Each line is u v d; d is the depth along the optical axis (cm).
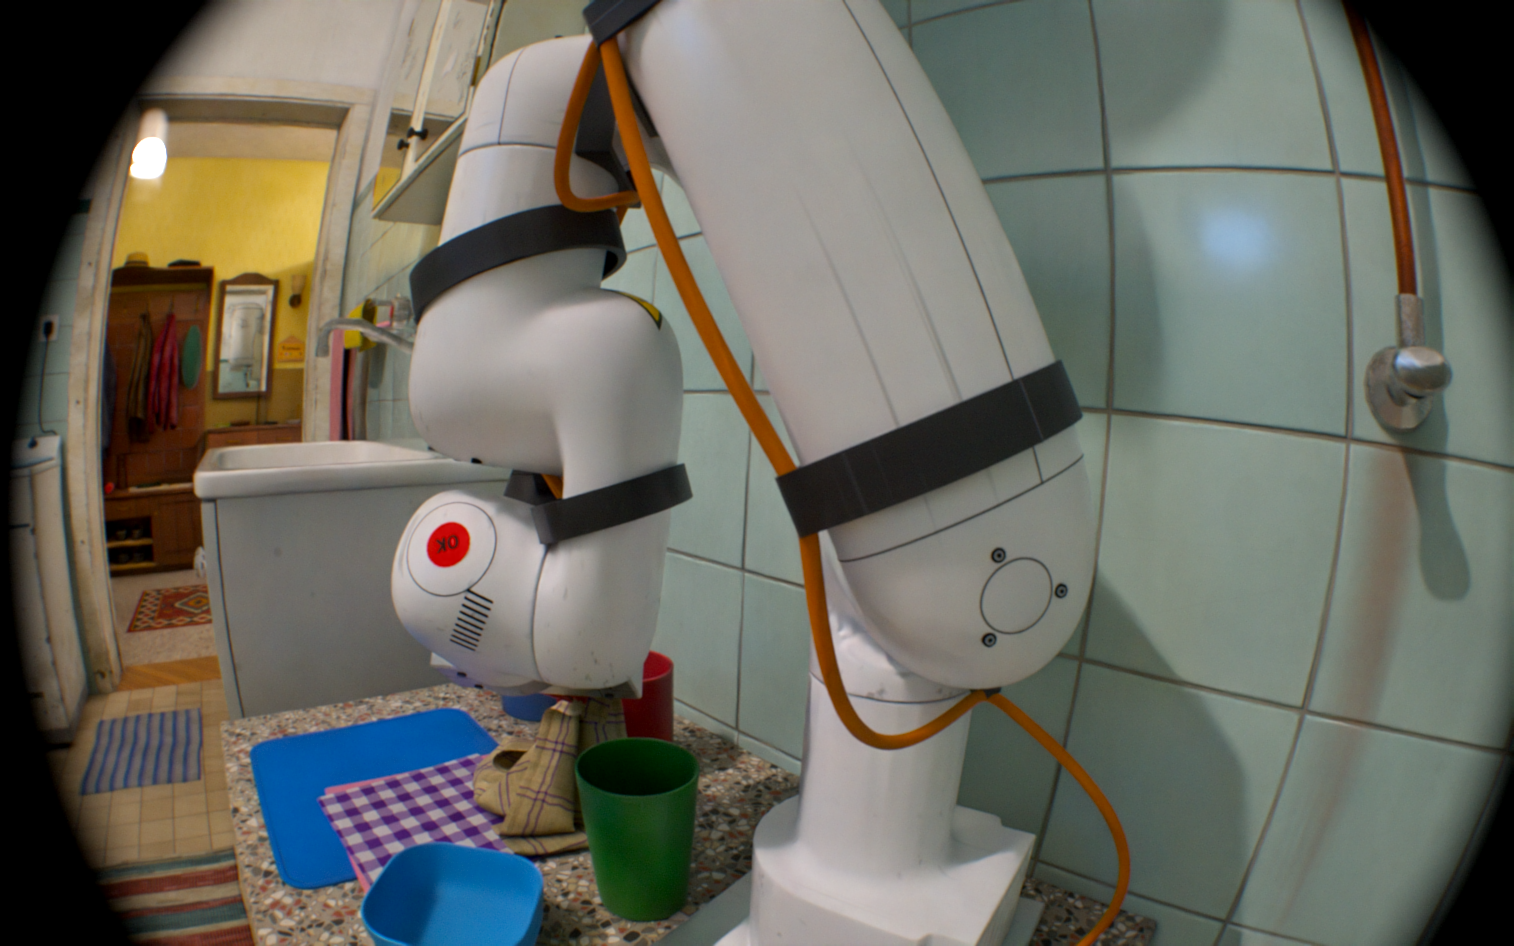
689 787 36.6
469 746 56.2
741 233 16.5
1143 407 36.2
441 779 49.4
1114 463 37.8
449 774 50.4
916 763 28.6
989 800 45.0
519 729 61.4
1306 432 29.4
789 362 17.2
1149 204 34.0
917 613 18.4
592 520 25.6
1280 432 30.5
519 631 26.6
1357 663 27.4
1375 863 25.1
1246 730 32.3
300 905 30.6
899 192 15.7
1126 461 37.3
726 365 17.6
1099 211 36.3
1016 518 17.2
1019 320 16.9
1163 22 30.2
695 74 15.4
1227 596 33.2
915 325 16.1
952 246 16.1
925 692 28.1
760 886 31.3
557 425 25.4
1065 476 17.7
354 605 67.6
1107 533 38.4
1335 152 24.9
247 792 40.4
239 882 90.8
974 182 16.7
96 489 143.5
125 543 257.6
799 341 16.8
